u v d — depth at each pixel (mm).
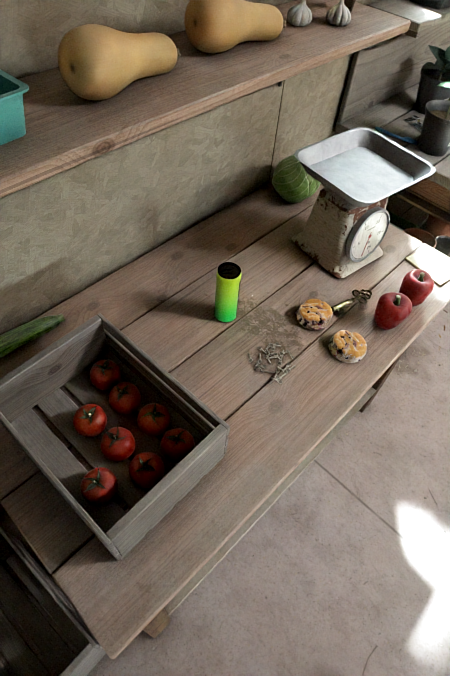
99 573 758
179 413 933
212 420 823
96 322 928
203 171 1238
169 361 1034
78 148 613
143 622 718
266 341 1085
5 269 957
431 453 1772
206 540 801
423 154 1484
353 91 1505
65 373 948
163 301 1150
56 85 724
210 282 1196
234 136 1243
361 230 1148
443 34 1738
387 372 1617
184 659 1315
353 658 1339
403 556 1529
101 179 1000
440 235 2224
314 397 998
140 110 687
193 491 854
